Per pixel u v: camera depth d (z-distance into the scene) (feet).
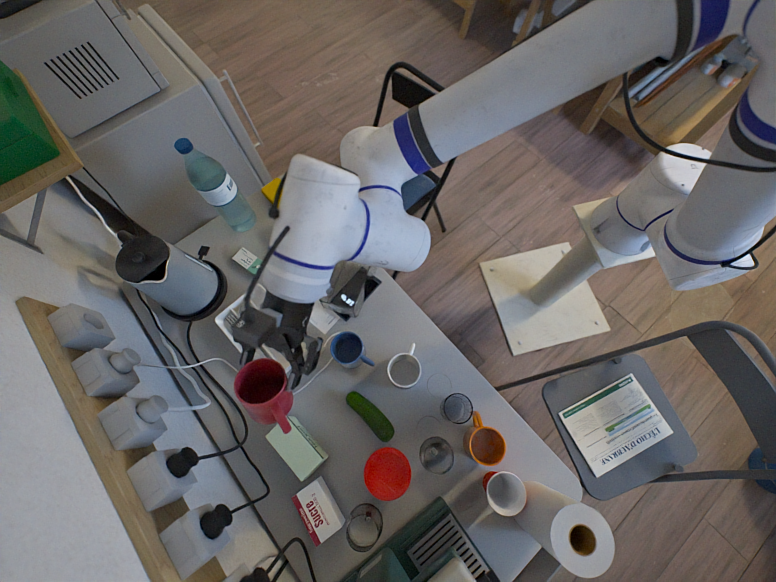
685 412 4.964
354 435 2.741
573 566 1.824
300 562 2.455
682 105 6.047
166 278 2.499
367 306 3.114
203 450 2.597
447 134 1.705
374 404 2.820
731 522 4.491
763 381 2.807
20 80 2.382
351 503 2.577
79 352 2.068
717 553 4.378
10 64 2.678
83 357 1.946
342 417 2.789
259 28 7.990
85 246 3.288
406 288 5.693
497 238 5.991
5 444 1.397
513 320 5.434
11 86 2.121
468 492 2.591
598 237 3.491
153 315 3.073
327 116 7.023
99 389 1.901
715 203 1.893
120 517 1.602
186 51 3.764
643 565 4.346
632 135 6.109
